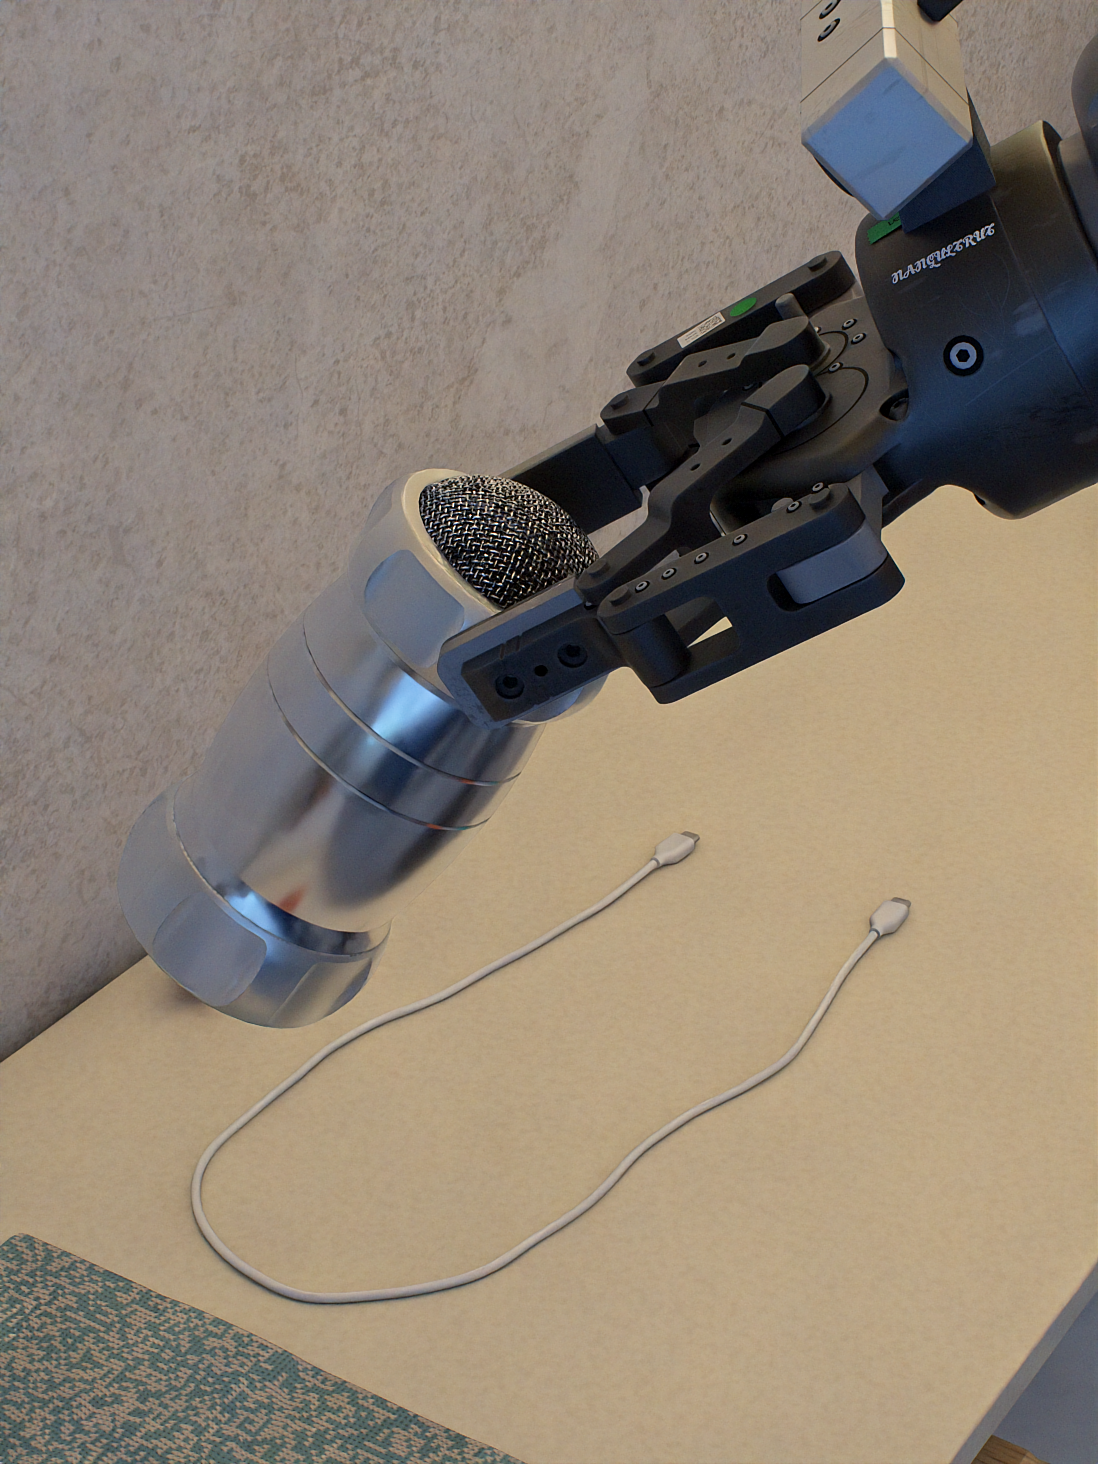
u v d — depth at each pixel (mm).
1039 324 600
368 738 668
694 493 626
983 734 1364
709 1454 957
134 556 1128
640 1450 957
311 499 1221
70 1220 1051
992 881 1256
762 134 1471
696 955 1203
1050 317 599
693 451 690
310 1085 1122
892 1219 1061
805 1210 1064
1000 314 602
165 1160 1082
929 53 590
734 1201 1068
